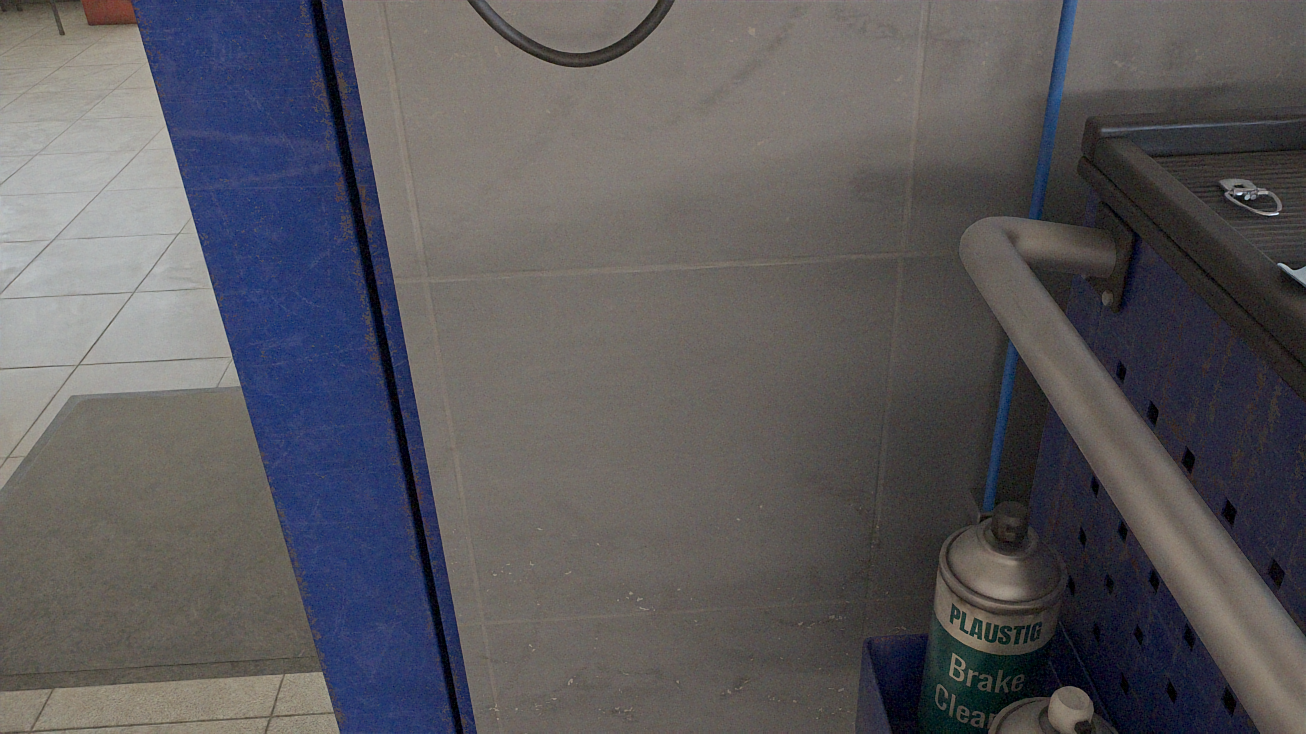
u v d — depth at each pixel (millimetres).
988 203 668
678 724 909
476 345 703
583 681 875
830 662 879
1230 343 461
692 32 603
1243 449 455
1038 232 548
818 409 744
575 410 734
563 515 782
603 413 737
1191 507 353
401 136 626
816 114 632
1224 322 464
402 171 637
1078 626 639
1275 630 307
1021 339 463
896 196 662
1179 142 569
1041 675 604
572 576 814
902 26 607
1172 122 565
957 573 582
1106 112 641
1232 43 622
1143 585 553
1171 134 567
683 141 636
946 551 599
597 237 666
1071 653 642
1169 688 567
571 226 662
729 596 834
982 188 663
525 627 840
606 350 710
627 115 626
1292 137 571
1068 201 670
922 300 703
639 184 649
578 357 712
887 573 830
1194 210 484
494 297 685
